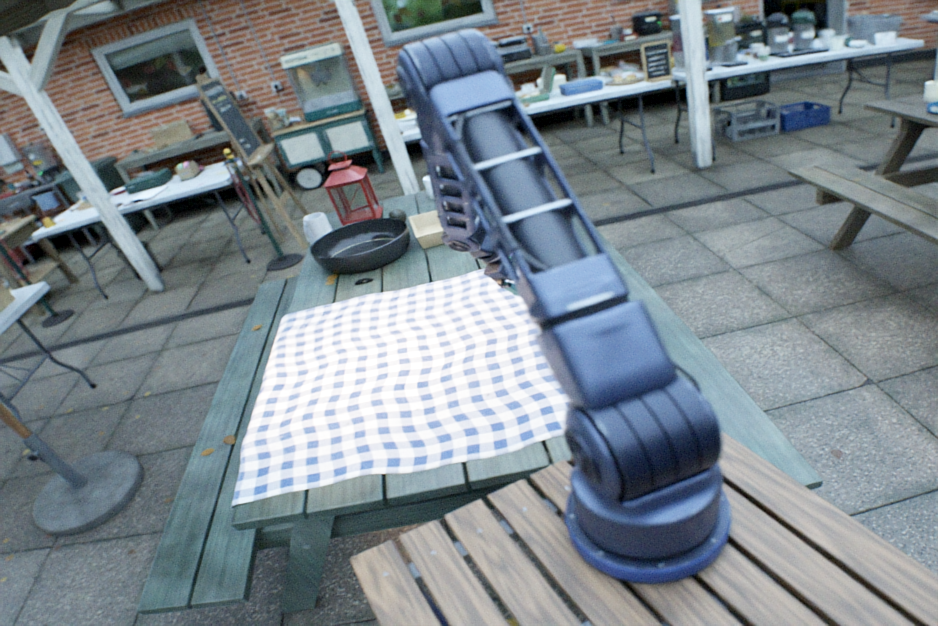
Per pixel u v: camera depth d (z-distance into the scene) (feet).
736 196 11.132
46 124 10.450
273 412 4.106
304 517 3.240
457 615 2.158
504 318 4.601
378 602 2.280
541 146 2.028
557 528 2.434
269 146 13.547
